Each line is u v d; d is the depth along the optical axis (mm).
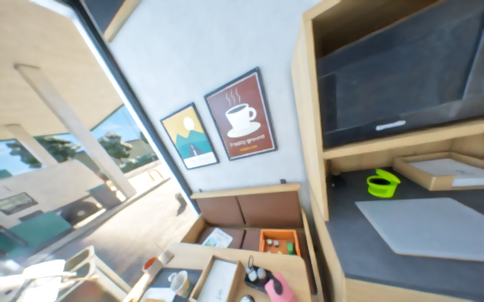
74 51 1468
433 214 388
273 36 578
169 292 602
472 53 237
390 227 394
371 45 266
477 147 471
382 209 454
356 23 356
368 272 322
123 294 913
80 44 1416
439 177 438
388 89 293
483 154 459
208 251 751
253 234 1064
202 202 1266
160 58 789
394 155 624
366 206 485
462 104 264
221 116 826
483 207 367
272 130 757
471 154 490
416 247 332
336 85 318
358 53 277
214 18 615
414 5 374
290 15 532
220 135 886
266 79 663
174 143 1074
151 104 975
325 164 749
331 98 327
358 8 287
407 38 248
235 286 520
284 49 587
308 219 1010
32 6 1008
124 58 867
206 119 884
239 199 1075
